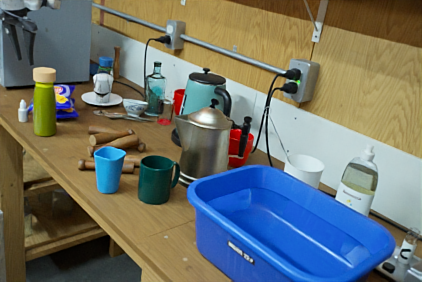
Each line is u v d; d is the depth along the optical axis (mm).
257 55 1418
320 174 1084
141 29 1880
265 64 1375
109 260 2203
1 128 1598
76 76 1791
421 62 1042
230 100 1281
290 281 695
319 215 917
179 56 1717
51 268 2092
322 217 912
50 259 2148
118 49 1923
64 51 1717
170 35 1656
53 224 2079
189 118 1120
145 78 1668
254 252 746
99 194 1057
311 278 659
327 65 1232
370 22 1120
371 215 1152
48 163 1186
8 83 1622
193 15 1618
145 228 956
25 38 1283
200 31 1603
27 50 1308
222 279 839
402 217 1125
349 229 869
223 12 1502
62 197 2304
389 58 1098
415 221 1101
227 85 1526
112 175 1036
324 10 1208
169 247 906
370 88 1148
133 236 923
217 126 1095
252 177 995
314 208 925
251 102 1454
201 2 1575
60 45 1697
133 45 1923
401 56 1075
